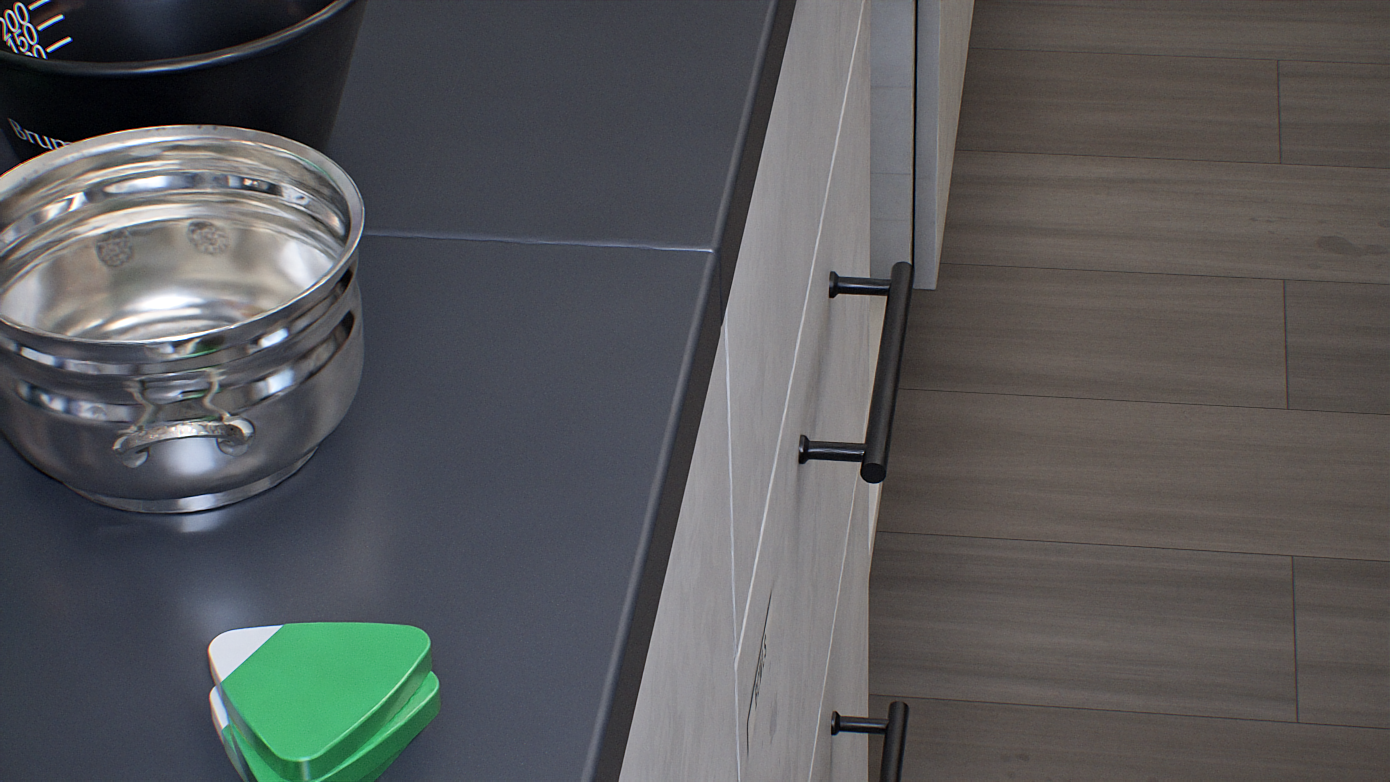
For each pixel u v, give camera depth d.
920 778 2.080
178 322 0.851
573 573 0.771
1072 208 2.651
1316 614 2.207
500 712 0.730
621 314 0.864
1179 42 2.879
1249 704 2.132
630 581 0.768
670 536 0.818
